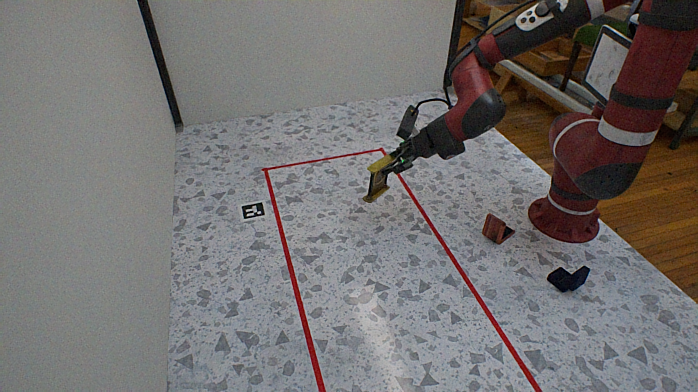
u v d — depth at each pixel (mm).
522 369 907
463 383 883
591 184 925
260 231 1250
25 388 403
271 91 1782
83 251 600
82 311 559
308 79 1799
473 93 934
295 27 1646
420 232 1246
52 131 574
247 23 1584
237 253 1179
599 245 1203
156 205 1112
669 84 747
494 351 941
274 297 1059
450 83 1997
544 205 1265
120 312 697
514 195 1385
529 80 3209
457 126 957
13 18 523
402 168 1047
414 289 1079
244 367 911
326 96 1875
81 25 782
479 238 1226
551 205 1228
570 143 986
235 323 999
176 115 1699
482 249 1191
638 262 1151
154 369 817
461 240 1219
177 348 947
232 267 1138
